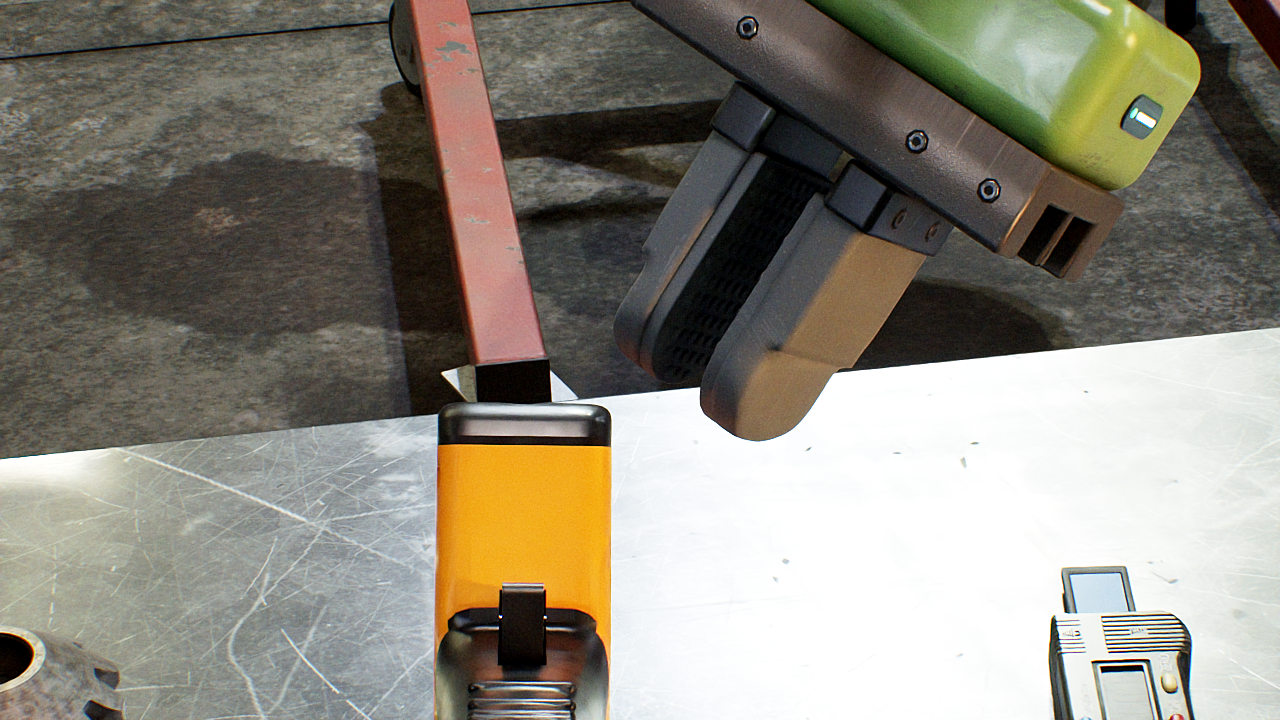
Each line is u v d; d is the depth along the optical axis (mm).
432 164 2883
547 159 2884
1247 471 797
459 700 621
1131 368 842
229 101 3012
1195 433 813
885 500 790
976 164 608
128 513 795
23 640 705
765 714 715
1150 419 820
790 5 626
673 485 799
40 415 2520
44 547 783
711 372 635
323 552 777
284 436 825
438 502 676
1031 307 2624
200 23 3172
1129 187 2804
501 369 2216
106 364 2587
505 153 2897
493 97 3001
